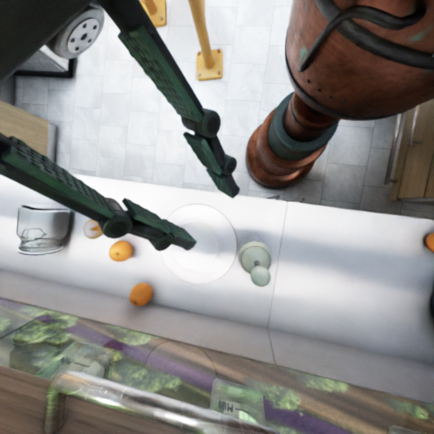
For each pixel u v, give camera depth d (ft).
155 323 1.595
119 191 1.872
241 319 1.761
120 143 5.076
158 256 1.849
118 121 5.050
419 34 0.671
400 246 1.531
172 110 4.815
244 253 1.298
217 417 0.298
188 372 1.202
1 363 1.101
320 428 0.986
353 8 0.670
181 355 1.323
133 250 1.886
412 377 1.387
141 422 0.364
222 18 4.510
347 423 1.027
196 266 1.720
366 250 1.570
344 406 1.118
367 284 1.583
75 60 5.136
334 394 1.185
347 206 4.333
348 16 0.693
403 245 1.527
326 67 1.003
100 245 1.938
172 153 4.878
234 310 1.766
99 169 5.212
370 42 0.763
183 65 4.710
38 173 0.202
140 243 1.870
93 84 5.097
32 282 1.965
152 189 1.820
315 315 1.660
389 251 1.545
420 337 1.546
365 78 0.931
